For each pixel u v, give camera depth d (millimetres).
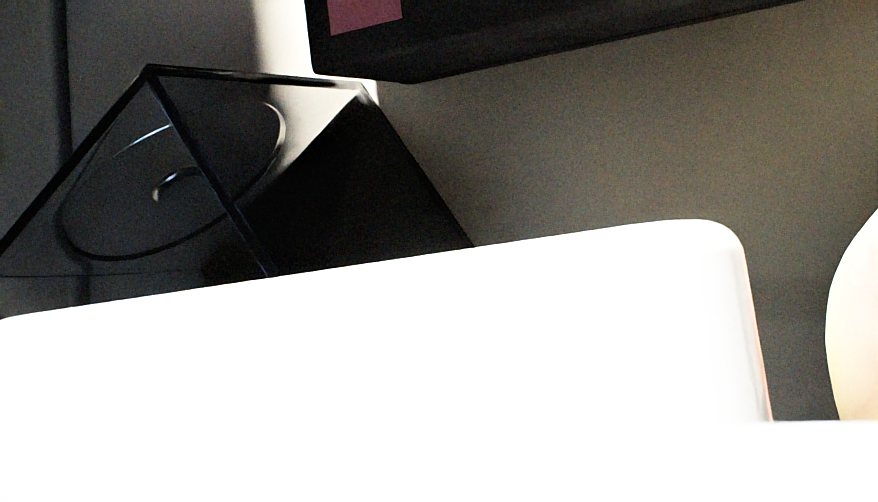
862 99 331
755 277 346
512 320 122
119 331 128
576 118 369
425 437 53
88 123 460
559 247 122
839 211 335
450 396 122
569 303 121
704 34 351
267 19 421
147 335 127
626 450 51
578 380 120
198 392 126
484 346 122
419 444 52
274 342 125
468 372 122
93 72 458
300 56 415
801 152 339
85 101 460
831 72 335
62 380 128
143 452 52
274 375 125
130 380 127
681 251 121
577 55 369
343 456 51
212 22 432
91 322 129
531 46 356
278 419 124
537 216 376
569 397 120
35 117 472
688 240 121
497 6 333
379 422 123
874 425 53
